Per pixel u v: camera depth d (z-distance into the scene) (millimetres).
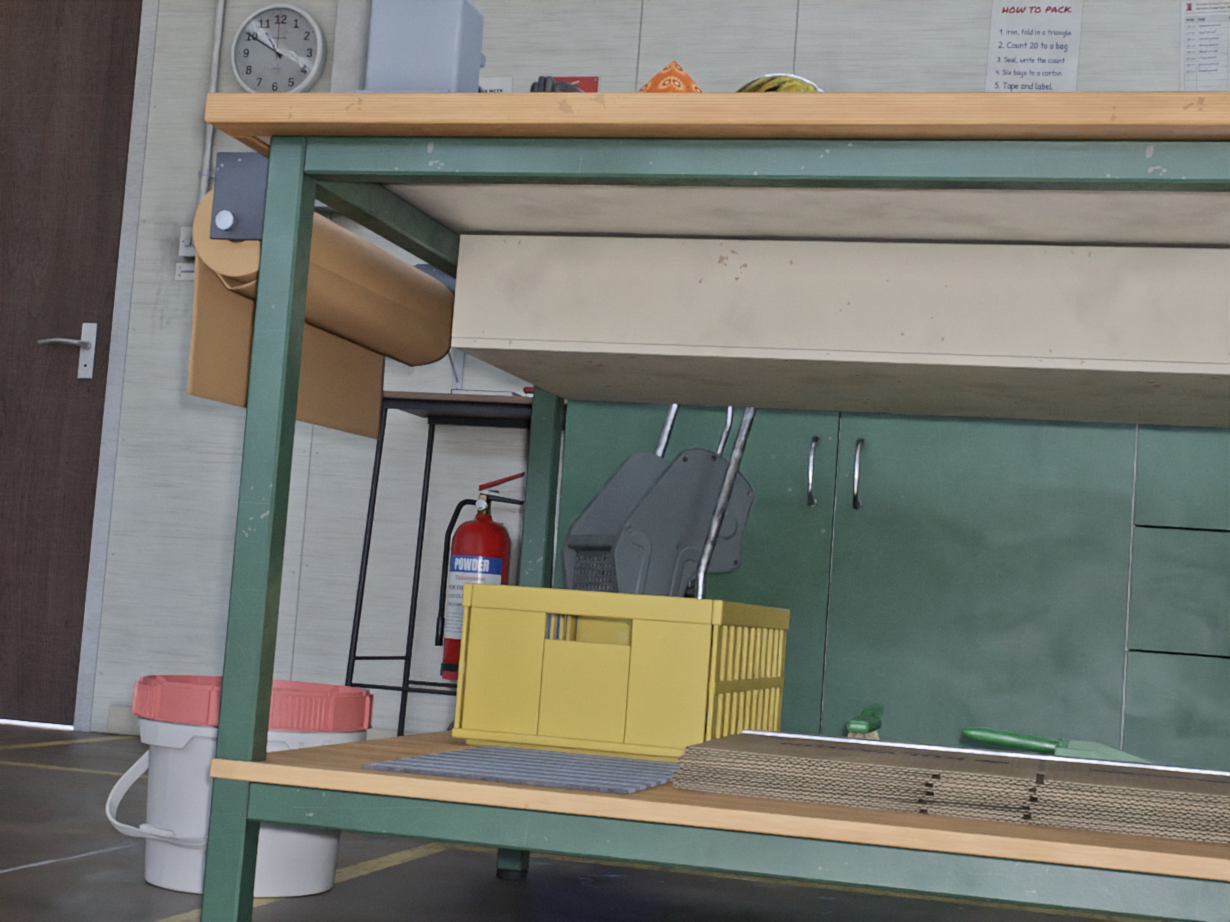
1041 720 3748
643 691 2279
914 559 3842
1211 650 3680
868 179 1794
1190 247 2197
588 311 2353
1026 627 3773
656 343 2326
